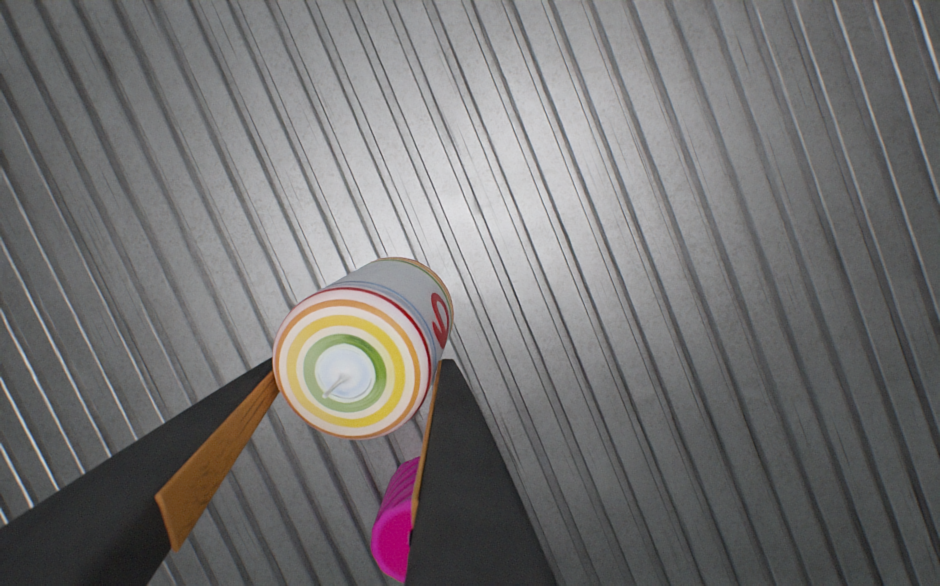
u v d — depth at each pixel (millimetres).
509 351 457
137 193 448
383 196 444
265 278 453
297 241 452
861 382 454
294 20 430
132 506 93
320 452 471
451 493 96
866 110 433
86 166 446
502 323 454
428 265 451
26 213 454
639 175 439
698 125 433
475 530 87
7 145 445
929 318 459
